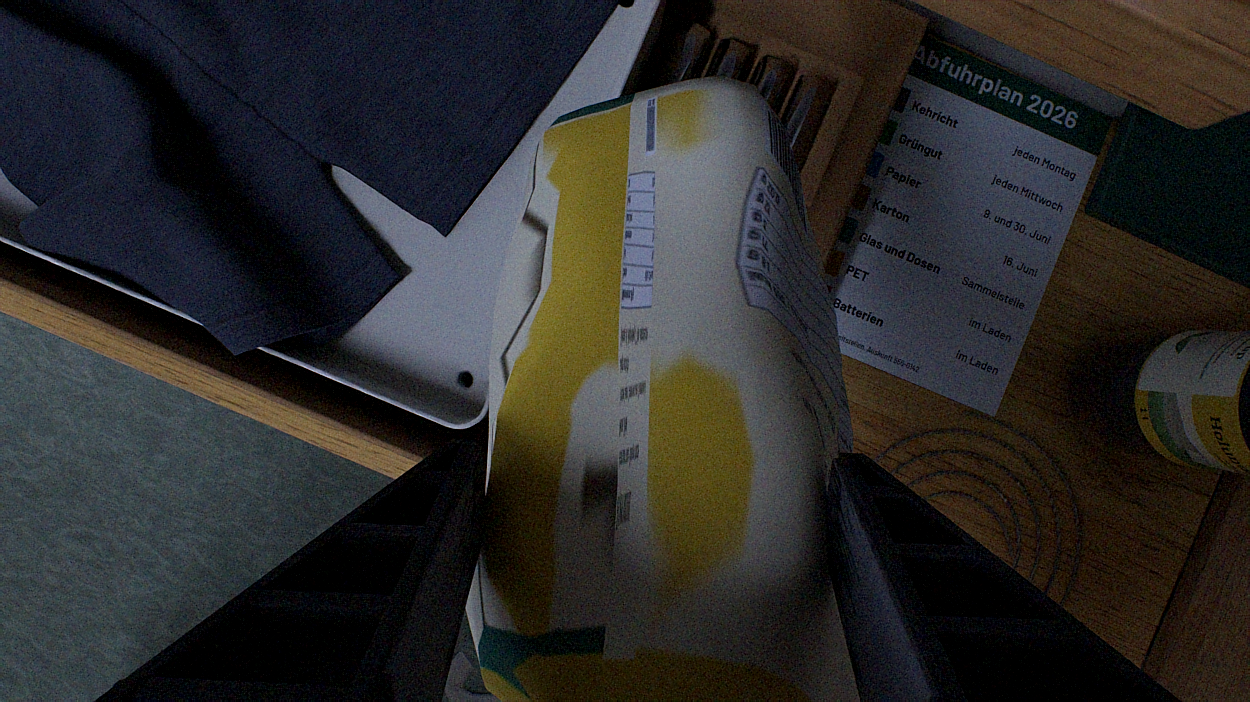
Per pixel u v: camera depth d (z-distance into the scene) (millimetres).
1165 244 385
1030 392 534
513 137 463
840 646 159
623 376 153
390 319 467
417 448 440
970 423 532
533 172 197
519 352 165
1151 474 537
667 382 147
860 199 529
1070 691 101
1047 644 100
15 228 456
